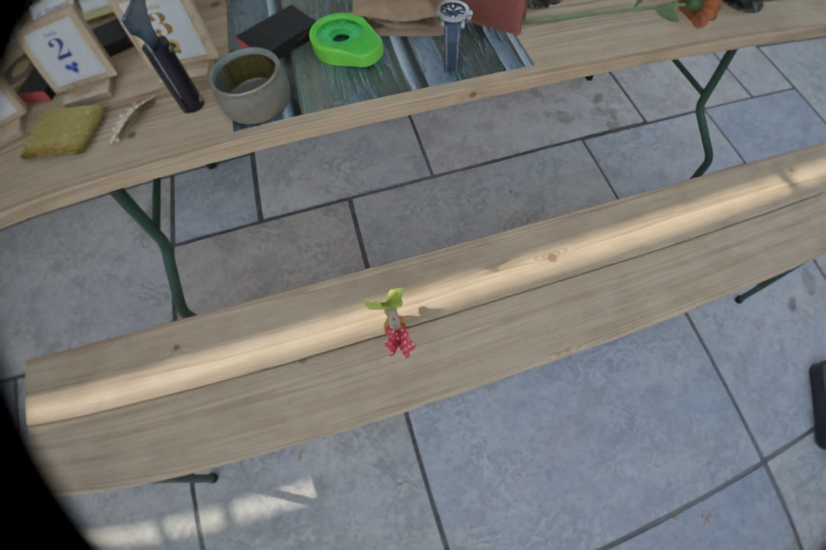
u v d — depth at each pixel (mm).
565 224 812
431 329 703
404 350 621
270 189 1360
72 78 516
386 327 657
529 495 979
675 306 741
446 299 729
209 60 561
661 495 983
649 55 638
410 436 1034
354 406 639
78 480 548
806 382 1126
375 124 1511
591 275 763
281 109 522
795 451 1034
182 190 1343
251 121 508
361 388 653
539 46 621
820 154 941
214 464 585
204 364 655
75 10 446
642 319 727
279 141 539
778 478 1000
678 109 1623
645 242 801
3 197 458
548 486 990
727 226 833
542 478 998
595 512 963
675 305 742
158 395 626
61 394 609
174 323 684
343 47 560
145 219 775
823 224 843
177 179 1363
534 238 795
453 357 683
